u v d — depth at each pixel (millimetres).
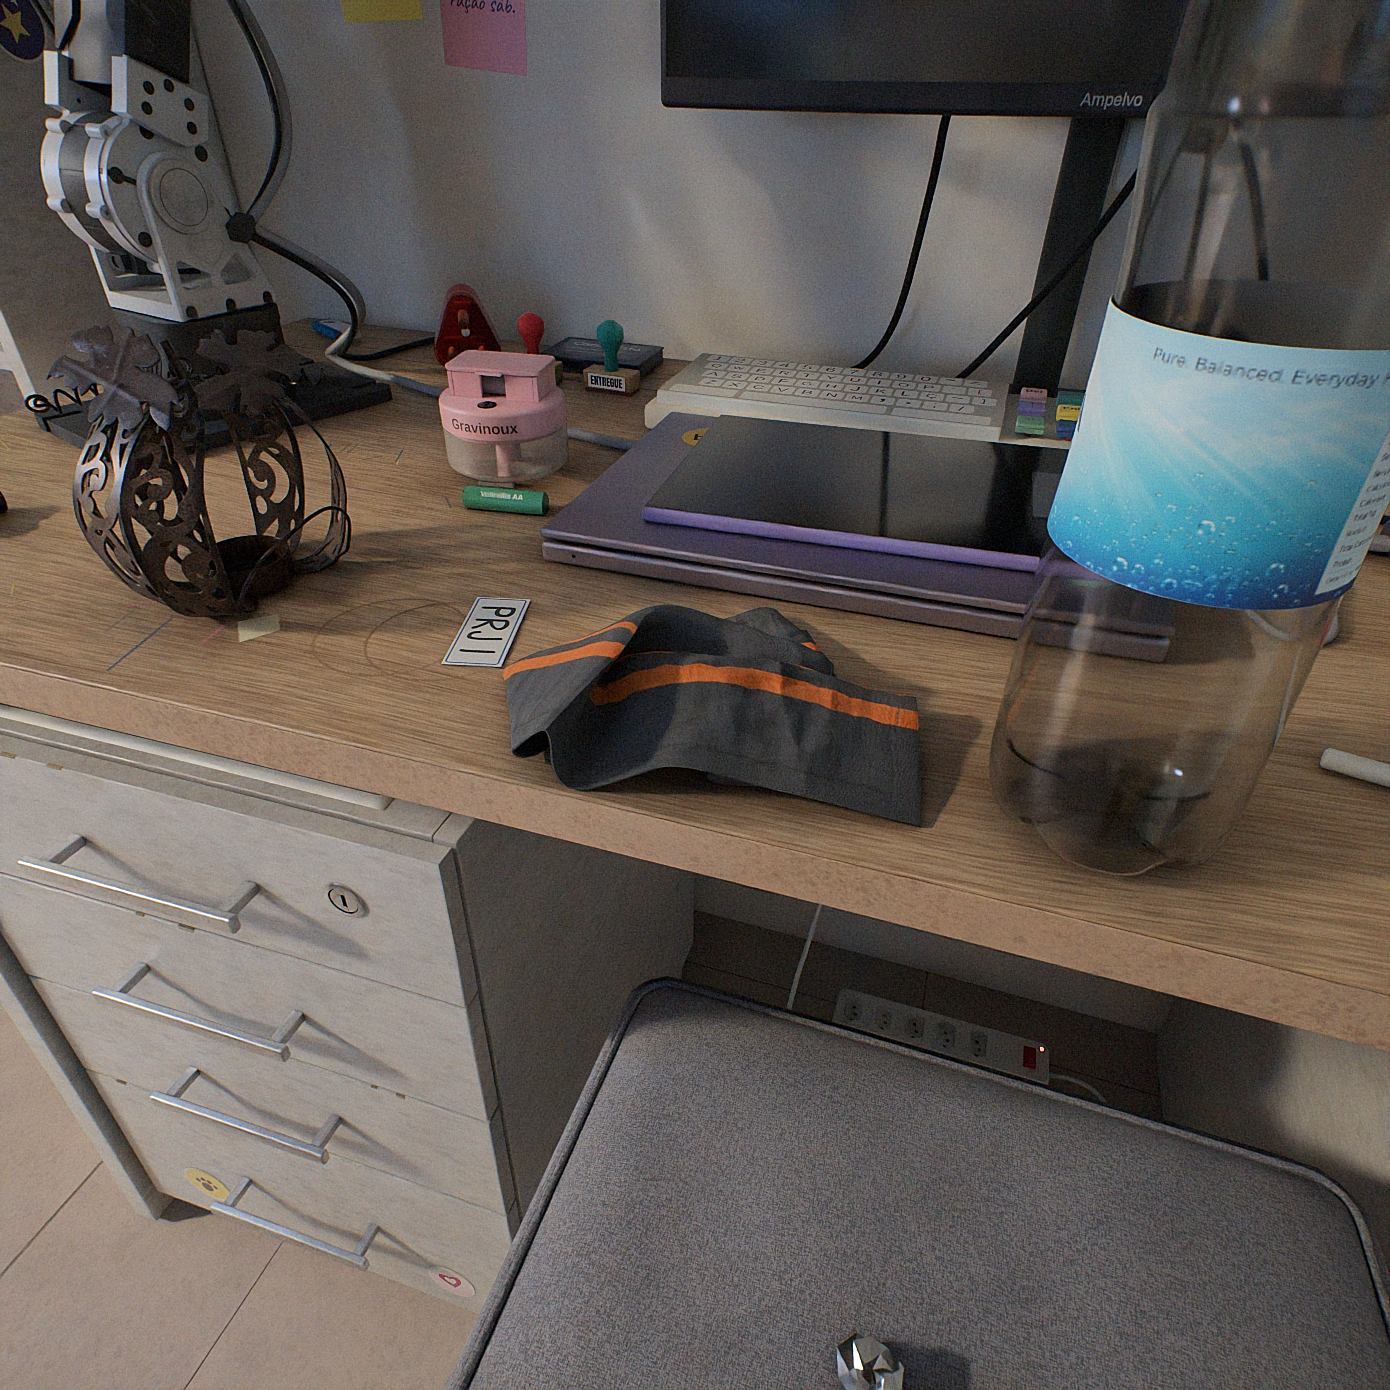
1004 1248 481
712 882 1229
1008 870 322
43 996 738
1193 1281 467
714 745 344
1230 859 328
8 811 594
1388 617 472
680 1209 495
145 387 398
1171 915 306
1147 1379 433
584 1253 478
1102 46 515
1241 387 225
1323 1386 439
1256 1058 816
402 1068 622
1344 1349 454
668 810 344
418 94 809
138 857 577
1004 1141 531
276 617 457
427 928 521
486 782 361
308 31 811
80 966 688
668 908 999
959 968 1170
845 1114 539
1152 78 515
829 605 468
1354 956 294
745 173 760
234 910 537
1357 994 286
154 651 430
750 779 337
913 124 707
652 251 816
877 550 477
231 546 491
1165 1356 440
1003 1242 483
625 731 369
